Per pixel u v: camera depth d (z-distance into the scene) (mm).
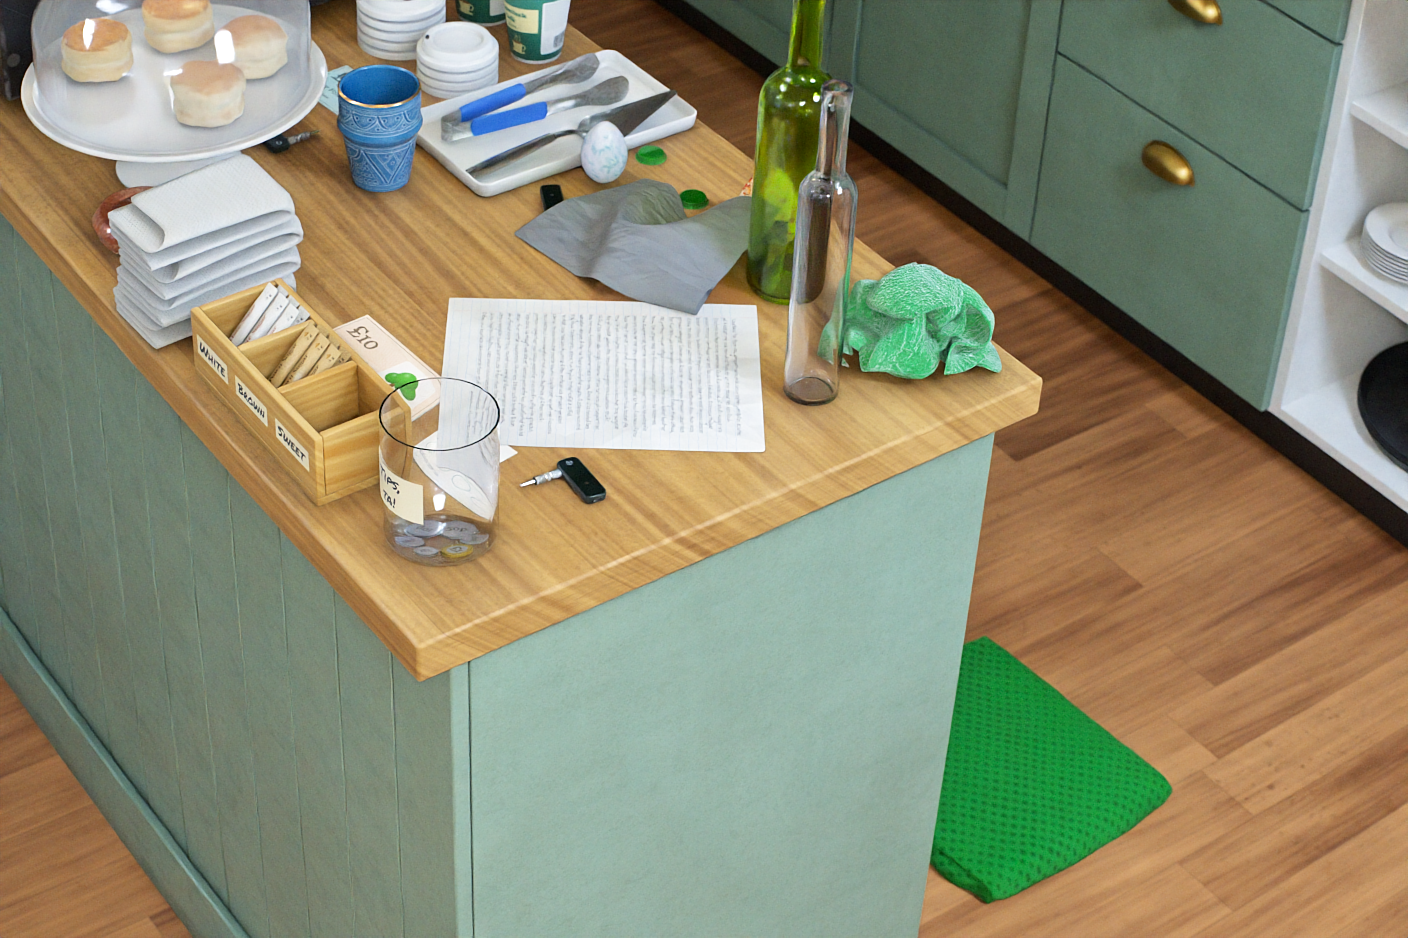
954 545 2474
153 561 2679
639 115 2670
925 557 2456
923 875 2773
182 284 2318
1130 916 3105
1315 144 3457
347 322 2397
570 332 2400
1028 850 3128
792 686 2437
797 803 2549
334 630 2319
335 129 2656
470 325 2401
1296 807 3260
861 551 2389
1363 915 3117
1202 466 3796
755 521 2237
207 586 2562
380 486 2135
